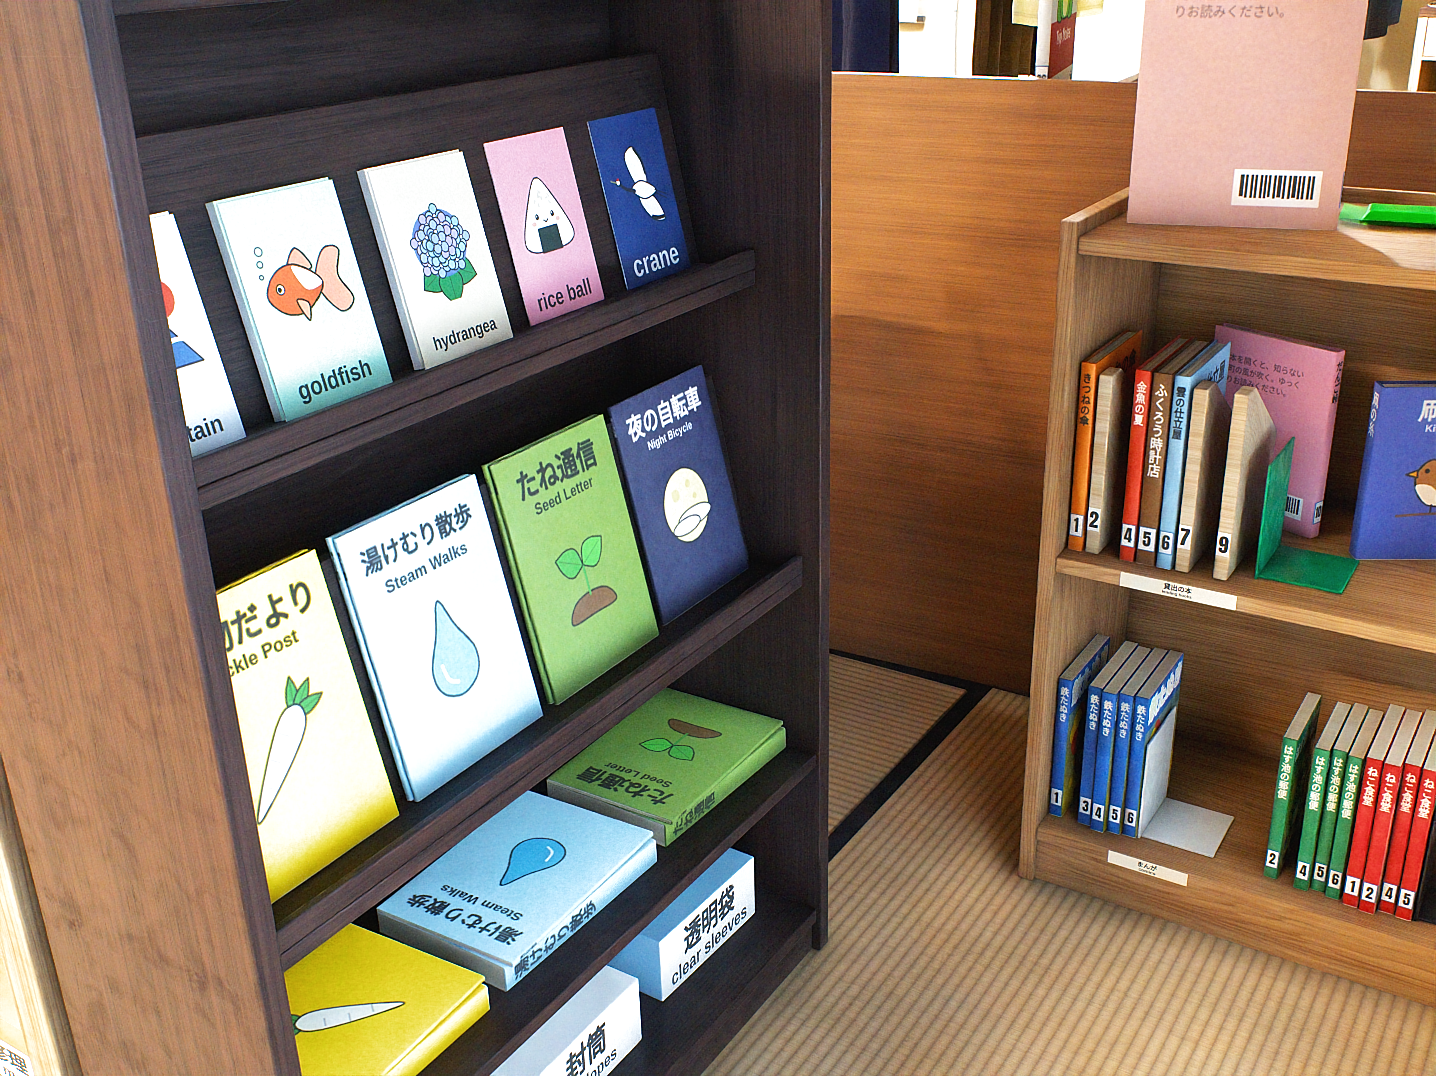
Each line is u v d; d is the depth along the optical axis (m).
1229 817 1.719
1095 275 1.513
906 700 2.147
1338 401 1.647
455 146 1.140
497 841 1.356
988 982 1.585
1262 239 1.412
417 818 1.085
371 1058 1.103
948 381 2.037
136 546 0.811
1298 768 1.590
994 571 2.108
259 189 0.990
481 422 1.324
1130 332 1.627
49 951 1.088
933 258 1.983
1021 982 1.584
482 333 1.142
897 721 2.092
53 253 0.759
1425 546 1.545
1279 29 1.388
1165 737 1.700
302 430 0.942
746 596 1.378
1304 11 1.376
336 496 1.191
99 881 0.974
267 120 0.995
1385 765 1.490
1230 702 1.845
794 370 1.388
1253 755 1.847
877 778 1.958
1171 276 1.700
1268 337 1.585
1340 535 1.615
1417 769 1.484
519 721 1.194
